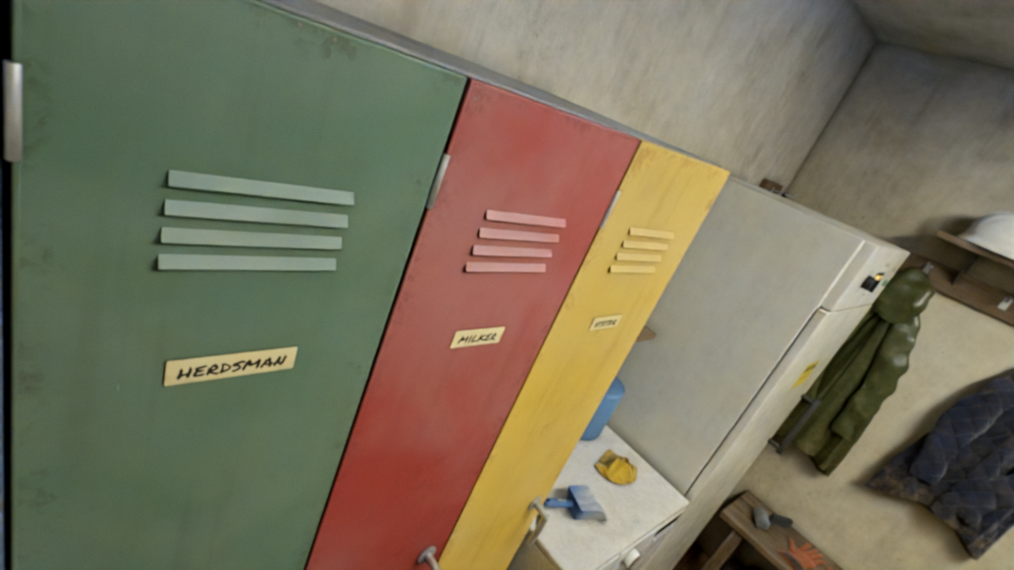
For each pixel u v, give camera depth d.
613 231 0.743
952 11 1.577
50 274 0.338
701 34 1.376
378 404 0.620
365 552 0.793
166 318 0.402
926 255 2.016
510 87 0.516
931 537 2.015
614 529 1.369
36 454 0.395
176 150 0.345
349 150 0.422
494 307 0.661
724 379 1.533
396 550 0.854
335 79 0.385
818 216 1.534
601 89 1.250
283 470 0.578
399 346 0.588
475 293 0.622
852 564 2.202
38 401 0.375
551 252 0.671
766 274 1.446
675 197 0.803
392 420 0.655
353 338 0.537
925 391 2.023
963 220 1.938
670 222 0.837
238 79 0.345
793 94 1.900
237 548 0.601
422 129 0.454
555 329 0.789
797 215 1.389
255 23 0.334
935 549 2.006
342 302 0.502
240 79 0.346
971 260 1.870
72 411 0.395
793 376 1.534
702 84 1.503
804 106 2.014
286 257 0.438
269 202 0.404
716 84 1.549
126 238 0.354
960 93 1.941
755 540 2.181
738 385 1.504
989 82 1.884
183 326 0.414
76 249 0.339
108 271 0.358
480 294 0.629
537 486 1.100
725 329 1.529
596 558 1.259
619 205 0.715
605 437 1.734
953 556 1.969
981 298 1.888
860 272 1.316
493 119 0.497
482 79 0.488
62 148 0.307
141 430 0.441
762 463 2.456
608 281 0.814
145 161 0.337
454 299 0.604
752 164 2.002
